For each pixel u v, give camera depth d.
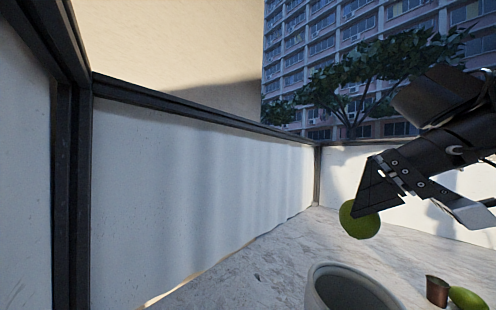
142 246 0.365
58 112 0.231
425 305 0.389
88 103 0.255
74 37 0.152
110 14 0.473
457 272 0.512
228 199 0.568
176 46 0.636
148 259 0.376
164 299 0.385
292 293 0.417
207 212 0.492
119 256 0.329
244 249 0.611
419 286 0.450
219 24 0.803
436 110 0.176
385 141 0.916
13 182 0.164
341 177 1.131
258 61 1.075
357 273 0.252
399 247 0.658
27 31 0.131
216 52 0.795
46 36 0.147
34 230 0.203
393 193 0.198
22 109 0.175
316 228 0.819
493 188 0.662
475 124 0.156
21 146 0.177
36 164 0.205
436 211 0.782
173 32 0.624
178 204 0.423
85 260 0.259
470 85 0.158
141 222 0.361
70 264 0.251
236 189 0.594
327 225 0.861
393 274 0.497
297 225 0.849
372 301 0.238
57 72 0.200
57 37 0.138
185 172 0.440
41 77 0.210
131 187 0.344
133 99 0.302
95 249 0.296
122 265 0.334
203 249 0.488
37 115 0.205
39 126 0.209
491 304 0.393
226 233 0.567
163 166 0.393
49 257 0.229
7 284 0.158
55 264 0.234
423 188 0.168
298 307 0.377
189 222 0.460
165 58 0.605
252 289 0.426
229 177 0.568
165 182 0.397
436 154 0.173
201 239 0.485
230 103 0.884
